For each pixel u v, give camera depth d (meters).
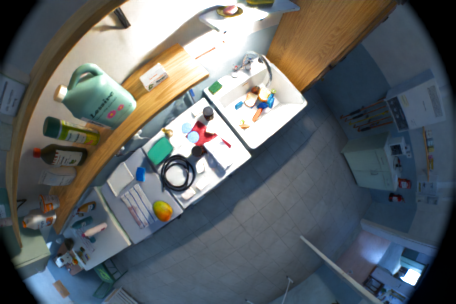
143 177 0.884
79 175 0.401
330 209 1.703
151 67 0.442
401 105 0.527
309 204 1.715
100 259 0.770
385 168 0.976
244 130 1.202
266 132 0.976
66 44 0.072
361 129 1.356
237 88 1.015
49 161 0.225
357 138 1.595
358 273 1.501
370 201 1.699
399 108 0.578
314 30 0.508
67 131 0.252
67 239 0.701
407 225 0.579
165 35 0.388
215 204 1.717
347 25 0.313
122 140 0.416
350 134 1.714
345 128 1.759
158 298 1.515
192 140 0.920
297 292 1.405
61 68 0.174
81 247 0.760
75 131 0.287
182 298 1.535
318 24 0.454
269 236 1.674
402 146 0.680
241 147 0.929
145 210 0.878
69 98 0.190
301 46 0.683
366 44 0.655
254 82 1.126
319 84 1.740
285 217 1.700
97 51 0.247
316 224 1.683
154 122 0.885
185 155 0.891
